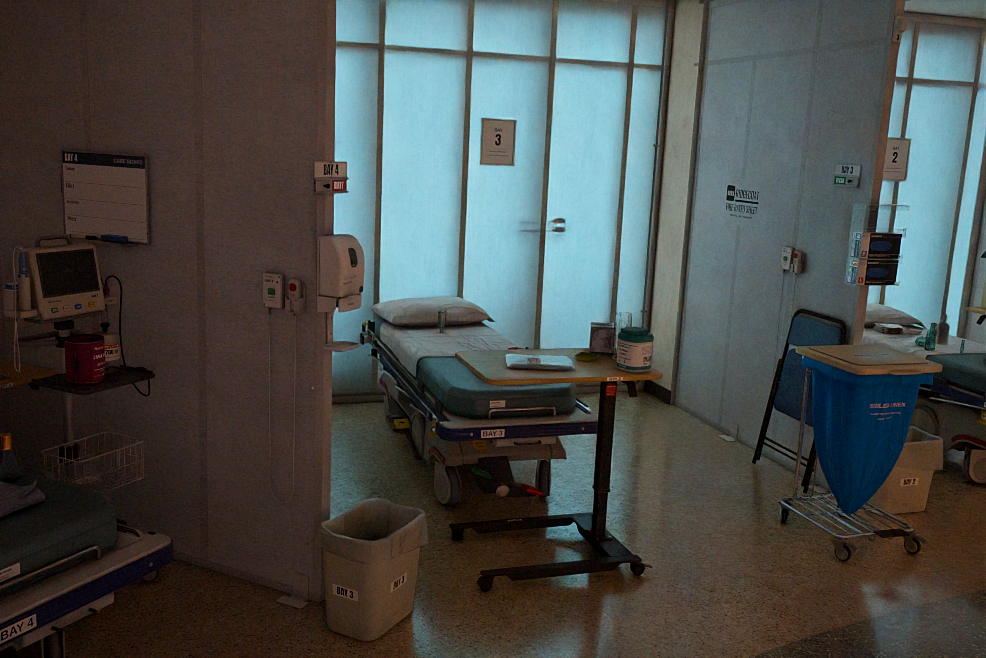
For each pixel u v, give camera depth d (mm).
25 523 2681
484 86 6271
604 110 6563
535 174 6499
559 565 3894
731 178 5988
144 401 3920
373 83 6047
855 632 3620
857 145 4873
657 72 6627
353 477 5007
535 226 6574
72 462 3608
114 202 3808
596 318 6857
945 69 6874
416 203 6286
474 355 4038
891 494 4803
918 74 6812
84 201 3882
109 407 4017
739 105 5891
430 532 4350
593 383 6945
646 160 6734
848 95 4934
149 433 3935
